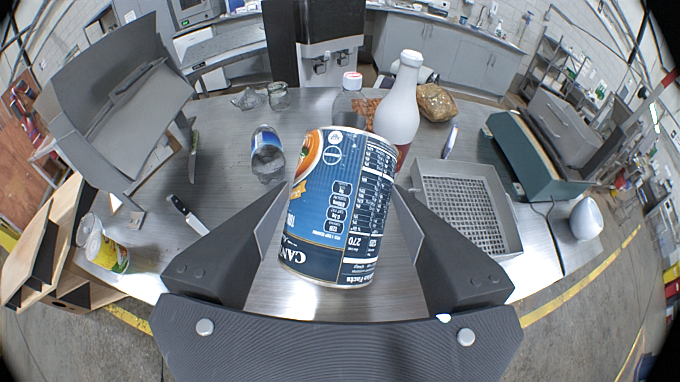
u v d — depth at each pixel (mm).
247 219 105
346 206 140
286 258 151
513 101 2366
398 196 139
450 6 1702
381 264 358
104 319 710
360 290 332
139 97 322
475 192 445
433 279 77
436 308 69
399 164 390
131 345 676
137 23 224
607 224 1031
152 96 355
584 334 508
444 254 77
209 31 1532
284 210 421
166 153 523
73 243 385
